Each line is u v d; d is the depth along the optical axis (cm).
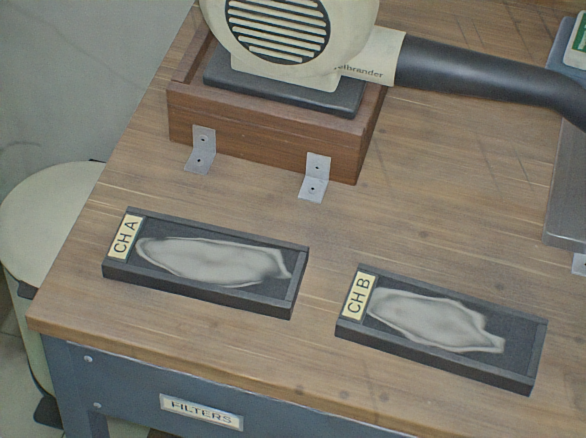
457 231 109.4
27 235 161.9
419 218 110.2
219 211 109.6
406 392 97.1
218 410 103.7
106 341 99.8
